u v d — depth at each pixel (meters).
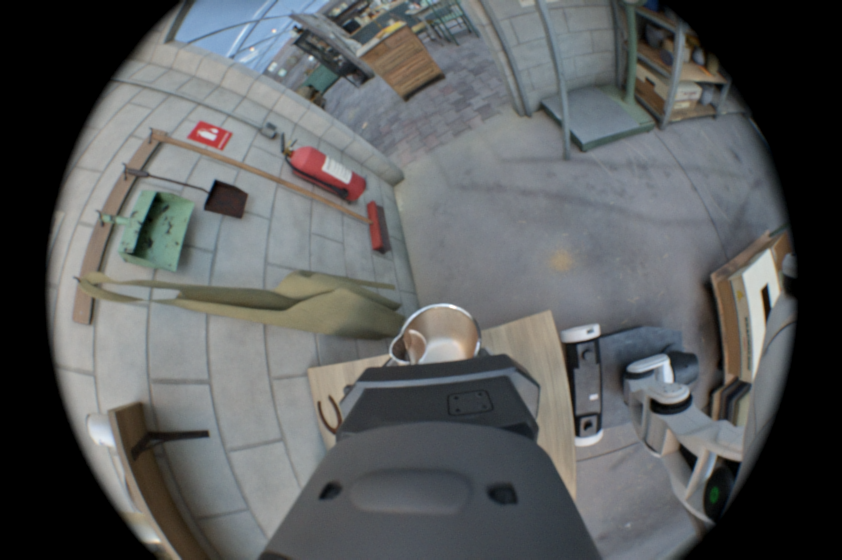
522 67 0.752
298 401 0.577
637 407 0.429
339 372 0.549
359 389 0.109
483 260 1.251
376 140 2.042
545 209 1.068
